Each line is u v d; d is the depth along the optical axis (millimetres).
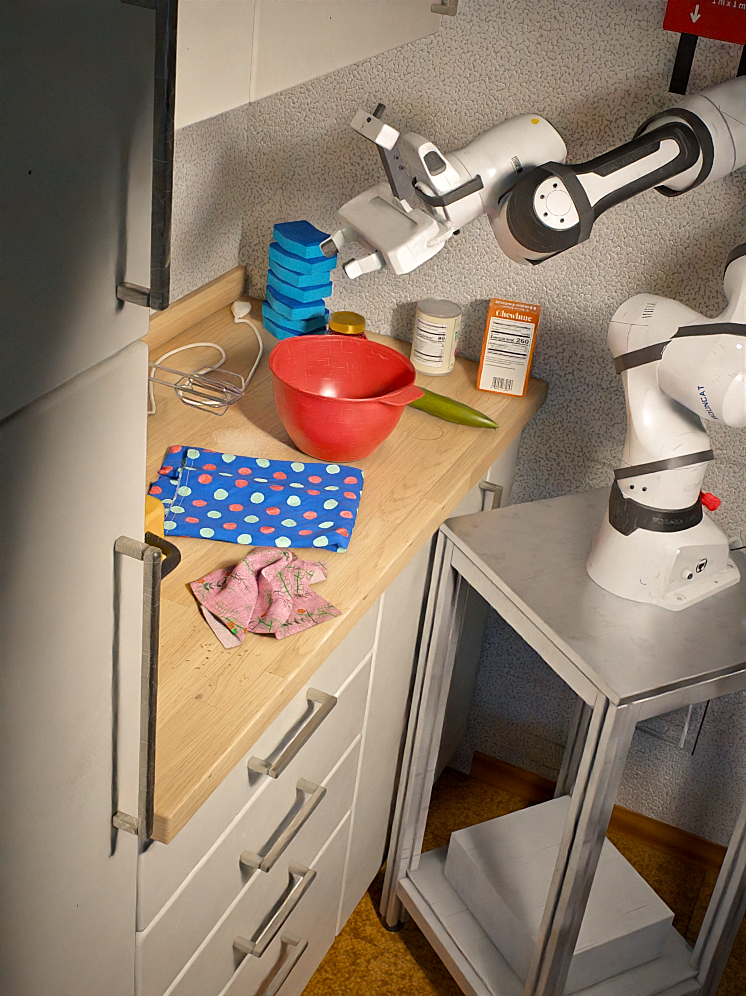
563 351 2212
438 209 1636
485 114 2092
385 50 1896
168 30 856
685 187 1680
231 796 1512
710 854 2527
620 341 1718
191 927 1522
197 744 1375
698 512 1770
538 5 1985
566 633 1716
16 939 1131
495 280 2208
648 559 1775
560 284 2163
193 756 1359
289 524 1745
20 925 1130
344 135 2209
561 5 1971
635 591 1794
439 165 1610
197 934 1548
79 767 1142
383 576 1695
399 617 1937
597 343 2180
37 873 1130
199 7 1415
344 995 2209
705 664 1691
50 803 1113
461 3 2032
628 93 1986
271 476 1849
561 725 2552
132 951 1380
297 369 1980
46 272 880
